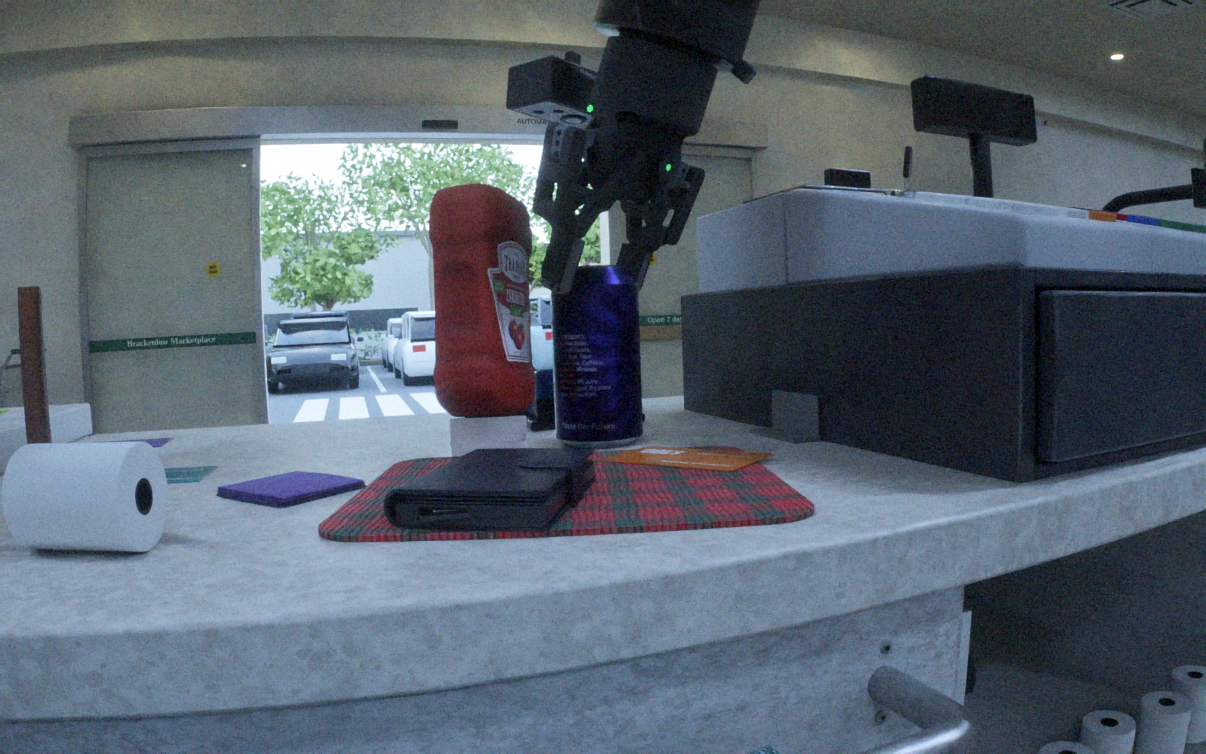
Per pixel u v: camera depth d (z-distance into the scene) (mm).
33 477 256
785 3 5596
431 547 294
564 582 252
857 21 5934
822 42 6041
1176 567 673
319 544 298
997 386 366
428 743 240
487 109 5142
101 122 4260
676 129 484
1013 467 358
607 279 509
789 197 557
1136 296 365
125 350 4480
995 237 375
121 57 4393
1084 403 353
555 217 472
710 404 673
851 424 484
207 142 4577
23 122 4183
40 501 254
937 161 6671
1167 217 7995
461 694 243
